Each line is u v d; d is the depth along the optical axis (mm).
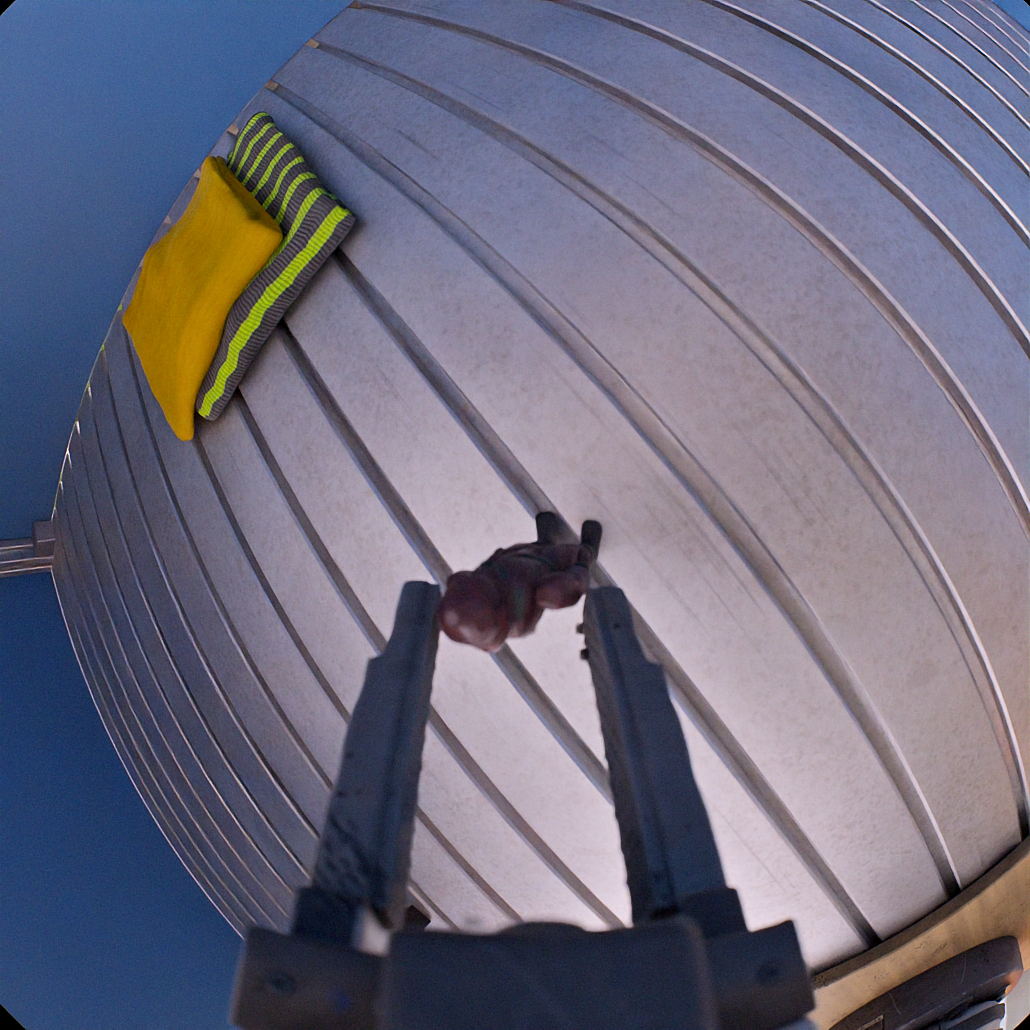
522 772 218
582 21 183
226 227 246
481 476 218
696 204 176
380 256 236
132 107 209
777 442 172
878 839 151
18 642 399
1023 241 113
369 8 259
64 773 356
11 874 174
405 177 243
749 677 178
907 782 157
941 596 154
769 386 171
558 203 198
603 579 212
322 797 274
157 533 334
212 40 206
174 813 391
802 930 161
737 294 173
